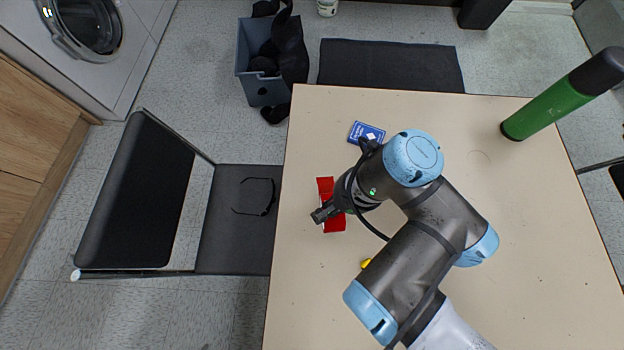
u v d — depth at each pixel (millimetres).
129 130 552
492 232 251
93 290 1155
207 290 1165
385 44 1849
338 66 1751
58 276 1175
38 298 1136
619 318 505
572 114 1633
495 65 1798
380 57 1795
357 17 1977
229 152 1463
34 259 1203
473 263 248
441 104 717
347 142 659
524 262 545
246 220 835
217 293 1161
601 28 1805
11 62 1052
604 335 492
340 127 677
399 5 2050
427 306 206
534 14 2043
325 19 1959
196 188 1368
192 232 1271
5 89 1038
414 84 1699
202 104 1599
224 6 1995
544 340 487
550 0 2123
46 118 1201
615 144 1546
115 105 1444
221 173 902
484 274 533
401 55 1809
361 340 480
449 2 2021
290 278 522
